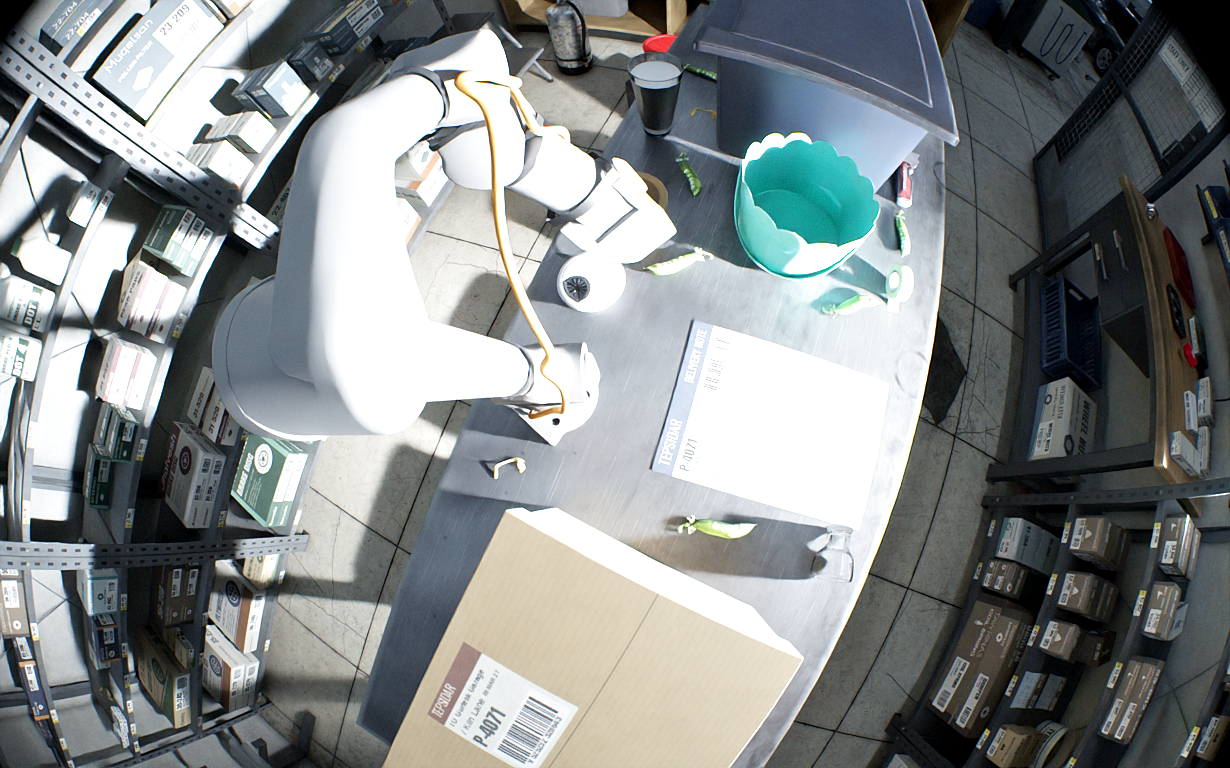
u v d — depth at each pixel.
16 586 0.306
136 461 0.729
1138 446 0.518
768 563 0.530
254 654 1.420
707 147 0.630
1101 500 0.639
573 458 0.582
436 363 0.220
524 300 0.313
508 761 0.345
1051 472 0.902
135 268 0.735
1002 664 0.823
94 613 0.591
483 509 0.587
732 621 0.365
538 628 0.363
